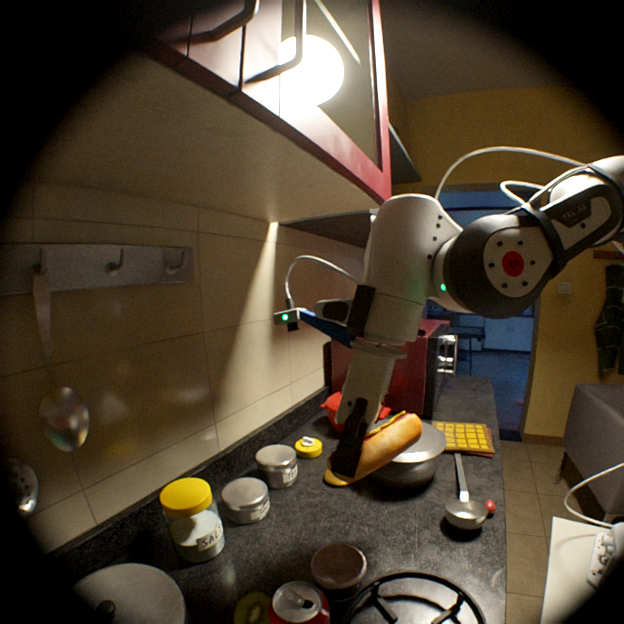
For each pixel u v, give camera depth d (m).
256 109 0.228
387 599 0.341
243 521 0.492
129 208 0.402
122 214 0.393
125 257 0.358
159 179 0.359
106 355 0.395
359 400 0.348
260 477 0.615
